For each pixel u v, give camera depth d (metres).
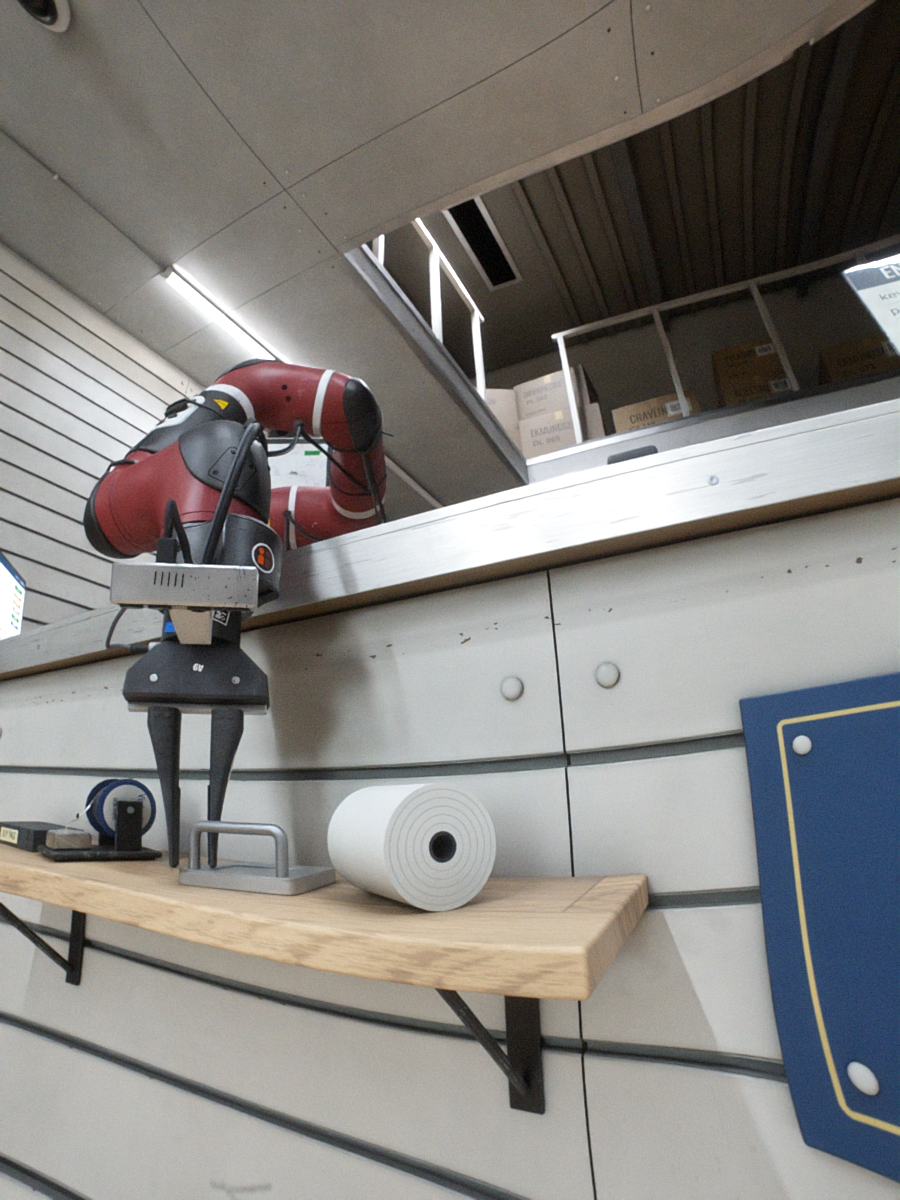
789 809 0.306
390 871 0.267
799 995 0.273
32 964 0.579
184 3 1.194
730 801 0.330
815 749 0.309
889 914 0.266
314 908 0.282
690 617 0.375
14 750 0.720
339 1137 0.377
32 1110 0.513
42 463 1.760
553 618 0.426
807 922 0.282
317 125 1.457
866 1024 0.257
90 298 1.968
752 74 1.358
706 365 4.308
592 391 4.138
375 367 2.550
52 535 1.765
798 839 0.298
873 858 0.277
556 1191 0.301
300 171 1.594
